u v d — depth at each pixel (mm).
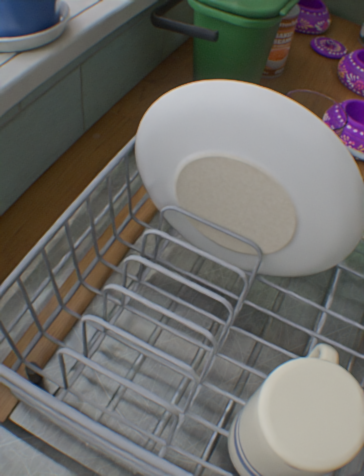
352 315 460
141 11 514
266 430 266
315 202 323
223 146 324
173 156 356
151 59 656
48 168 537
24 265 321
